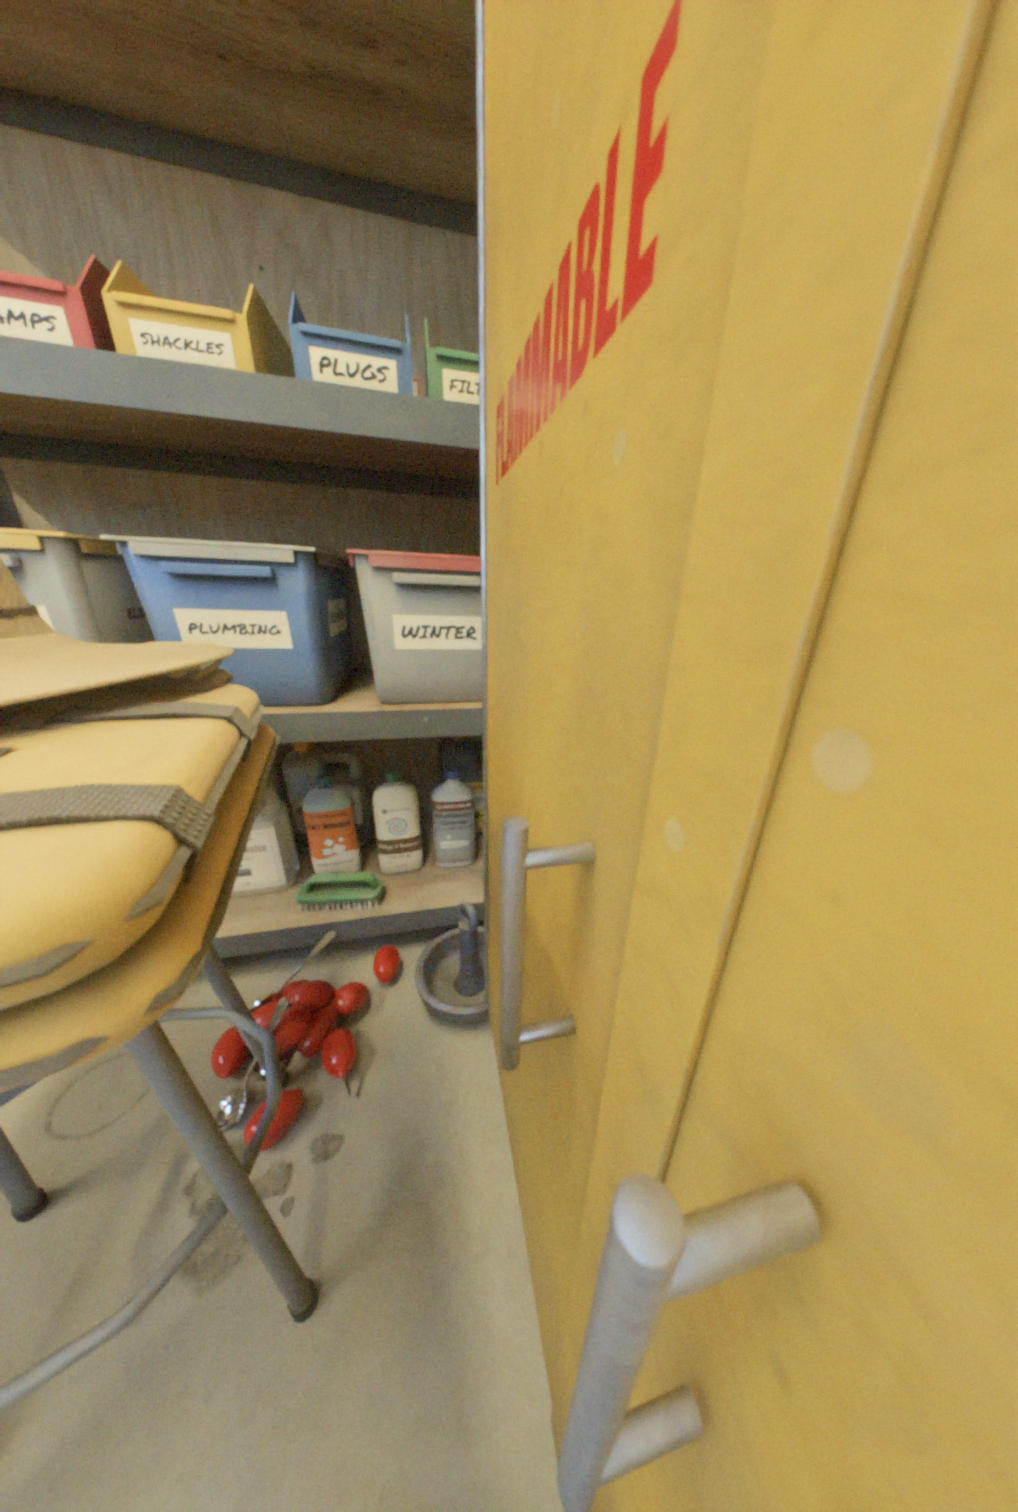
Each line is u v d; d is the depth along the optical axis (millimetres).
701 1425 129
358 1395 426
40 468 790
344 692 828
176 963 134
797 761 87
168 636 637
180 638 641
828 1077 84
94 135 662
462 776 1084
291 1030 676
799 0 72
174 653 326
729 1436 123
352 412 562
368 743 1131
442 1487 384
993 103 53
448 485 949
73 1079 680
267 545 610
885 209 62
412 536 975
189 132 681
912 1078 69
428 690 762
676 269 115
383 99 623
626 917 170
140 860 128
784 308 79
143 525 855
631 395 143
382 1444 402
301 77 600
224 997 553
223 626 646
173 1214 541
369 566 657
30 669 235
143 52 579
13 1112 636
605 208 152
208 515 874
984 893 58
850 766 76
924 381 62
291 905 892
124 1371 433
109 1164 584
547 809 279
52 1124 624
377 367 580
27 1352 442
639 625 146
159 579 605
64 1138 609
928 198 57
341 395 553
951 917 62
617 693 166
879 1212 75
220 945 812
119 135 668
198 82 611
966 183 56
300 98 626
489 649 485
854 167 65
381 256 792
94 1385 425
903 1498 74
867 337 65
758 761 92
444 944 891
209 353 536
